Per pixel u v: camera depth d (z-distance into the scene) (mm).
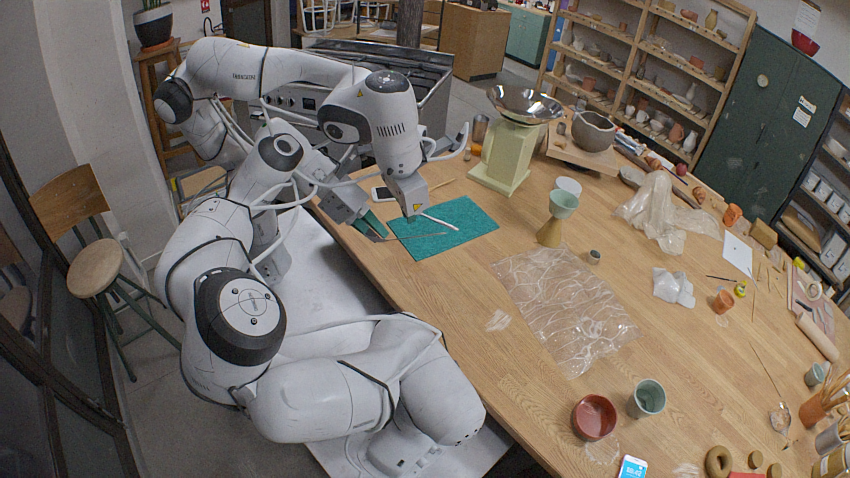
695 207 1389
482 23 3777
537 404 747
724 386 770
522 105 1231
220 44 549
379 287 971
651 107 2980
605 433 682
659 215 1212
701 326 928
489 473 1091
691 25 2039
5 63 556
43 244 982
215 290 328
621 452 658
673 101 2479
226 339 309
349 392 411
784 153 1756
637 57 2865
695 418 706
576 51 3004
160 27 1747
